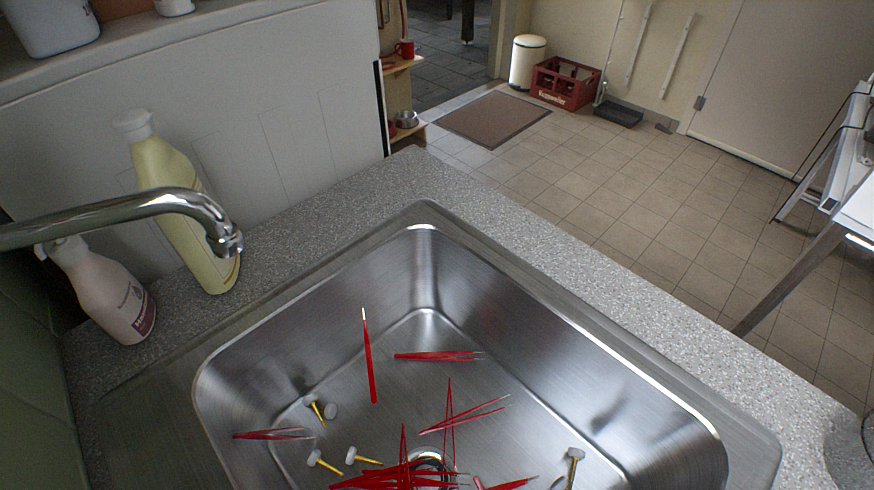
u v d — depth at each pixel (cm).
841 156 90.6
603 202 197.3
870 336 135.0
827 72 169.7
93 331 44.0
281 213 58.6
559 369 49.2
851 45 156.4
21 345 35.0
